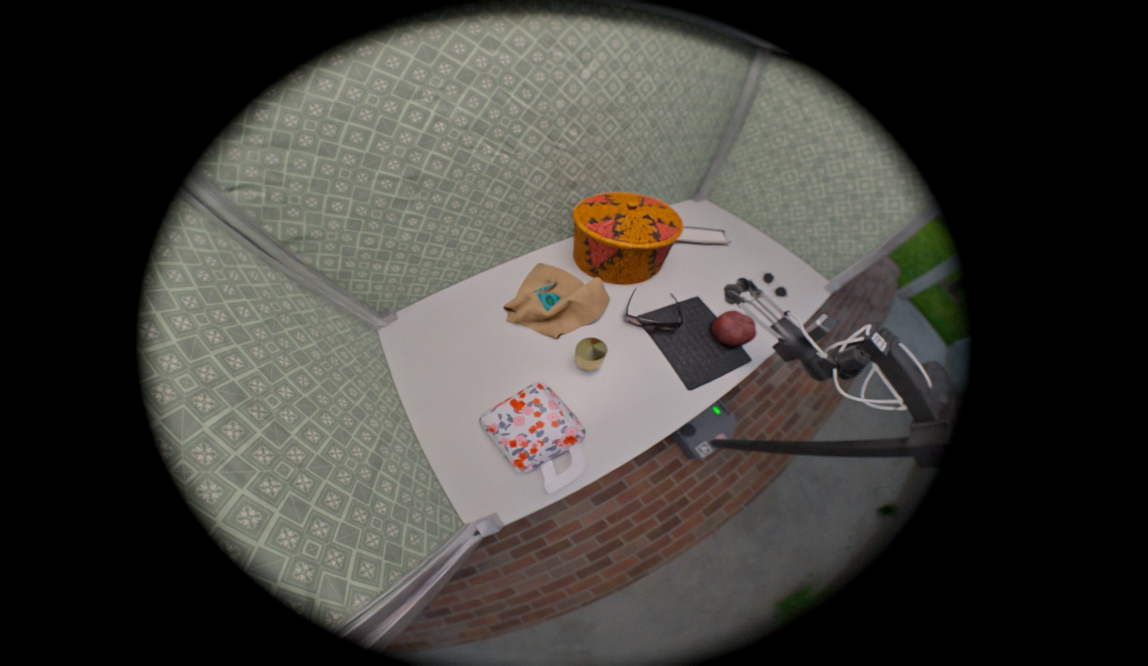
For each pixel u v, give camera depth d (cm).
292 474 18.6
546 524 94.5
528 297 58.3
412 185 39.1
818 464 93.3
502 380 54.9
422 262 57.2
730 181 74.1
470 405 52.4
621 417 49.3
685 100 43.1
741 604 61.9
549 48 24.1
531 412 43.4
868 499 75.5
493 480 44.3
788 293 62.7
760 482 94.4
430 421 50.9
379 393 47.1
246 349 21.4
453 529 36.0
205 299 17.1
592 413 50.2
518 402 45.0
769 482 93.6
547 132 41.4
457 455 47.1
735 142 60.8
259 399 20.2
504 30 18.9
